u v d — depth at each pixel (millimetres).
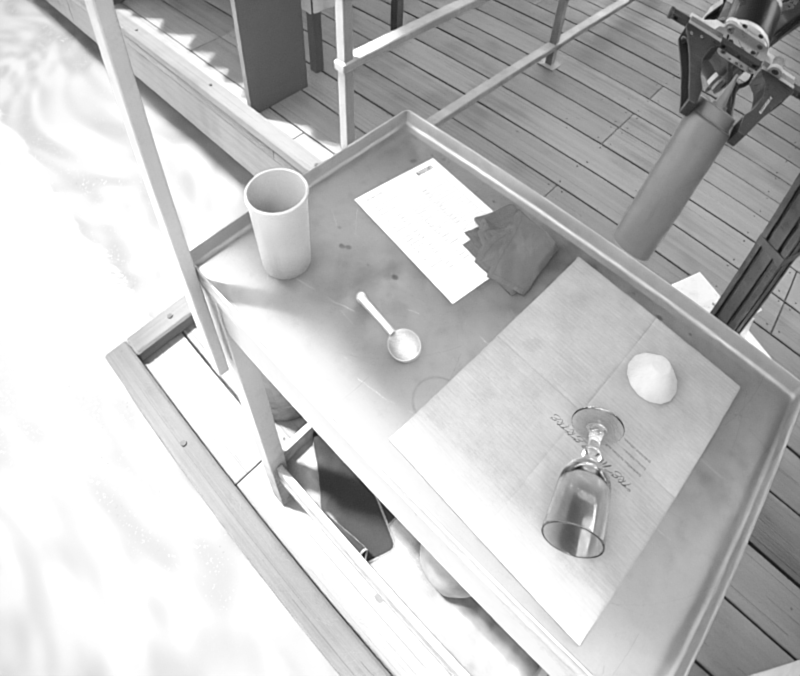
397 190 895
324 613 1216
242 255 800
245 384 970
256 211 678
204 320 808
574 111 2530
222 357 890
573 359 716
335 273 787
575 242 848
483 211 876
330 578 1309
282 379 752
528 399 678
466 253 821
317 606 1224
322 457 1299
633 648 520
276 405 1461
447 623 1114
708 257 2013
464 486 611
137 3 3051
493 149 2315
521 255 797
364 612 1268
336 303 756
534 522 590
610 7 3006
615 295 784
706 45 517
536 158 2298
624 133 2452
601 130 2453
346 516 1233
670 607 543
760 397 698
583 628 527
